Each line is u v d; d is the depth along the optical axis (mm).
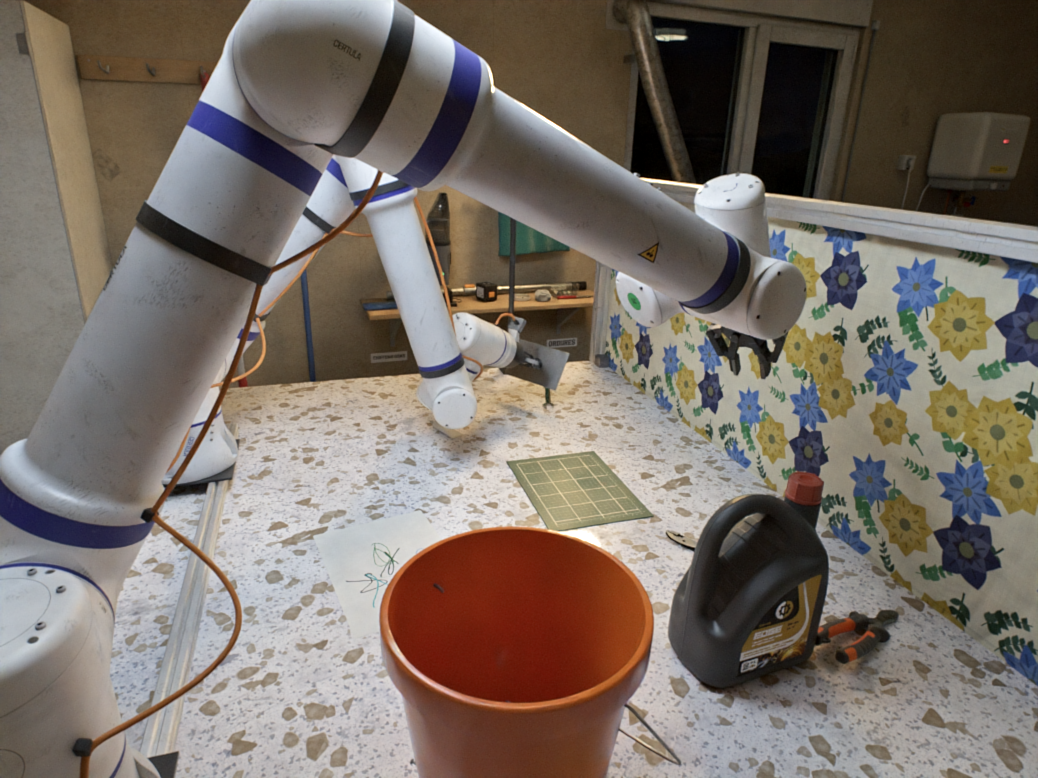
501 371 2073
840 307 1183
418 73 505
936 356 1005
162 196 599
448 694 512
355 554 1140
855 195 3227
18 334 1800
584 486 1388
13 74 1606
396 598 641
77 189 1888
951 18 3071
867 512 1161
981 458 948
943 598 1026
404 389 1908
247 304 661
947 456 1000
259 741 779
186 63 2072
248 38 481
